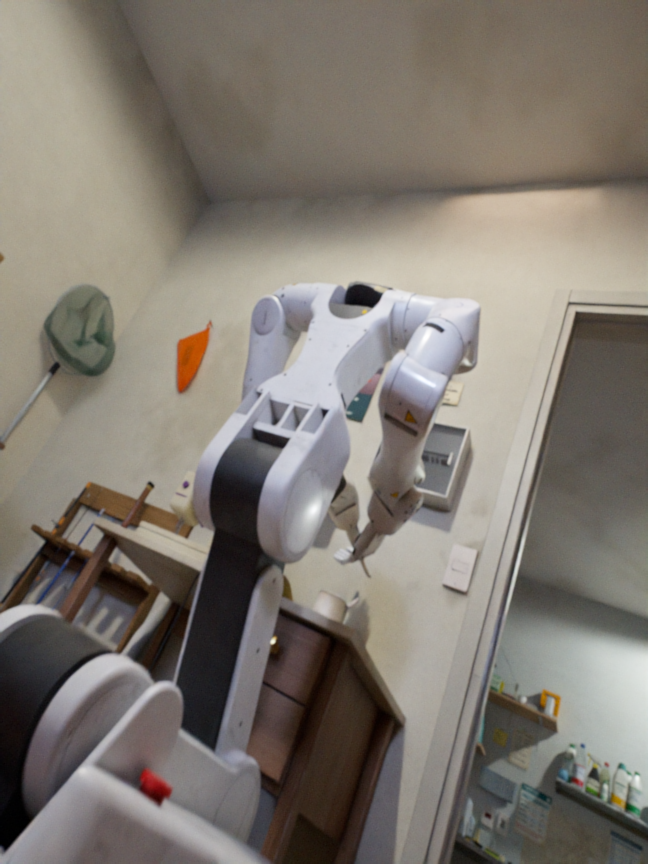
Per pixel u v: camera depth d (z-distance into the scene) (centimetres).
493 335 217.6
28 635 68.6
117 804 58.3
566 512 412.5
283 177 322.4
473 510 181.8
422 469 113.3
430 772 147.0
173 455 249.7
